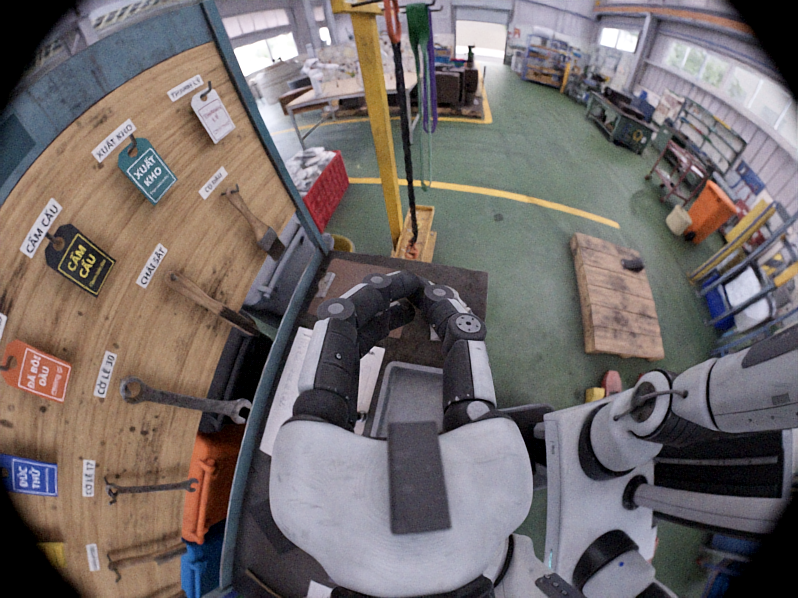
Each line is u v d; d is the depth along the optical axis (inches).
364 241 77.60
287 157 120.24
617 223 73.76
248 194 16.69
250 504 16.95
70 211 3.37
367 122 132.38
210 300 13.68
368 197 89.01
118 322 7.30
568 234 72.29
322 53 93.72
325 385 3.54
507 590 3.86
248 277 19.00
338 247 71.00
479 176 90.75
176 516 8.29
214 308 14.11
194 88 7.80
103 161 4.40
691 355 42.69
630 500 8.64
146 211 8.25
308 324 27.57
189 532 12.45
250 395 29.81
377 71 26.93
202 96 8.06
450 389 4.42
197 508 15.05
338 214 85.89
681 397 5.54
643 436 7.28
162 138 7.52
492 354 56.11
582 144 109.30
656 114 113.36
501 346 56.80
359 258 31.58
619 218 75.18
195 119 9.17
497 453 2.66
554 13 158.72
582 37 175.56
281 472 2.38
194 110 8.11
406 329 26.20
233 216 15.74
